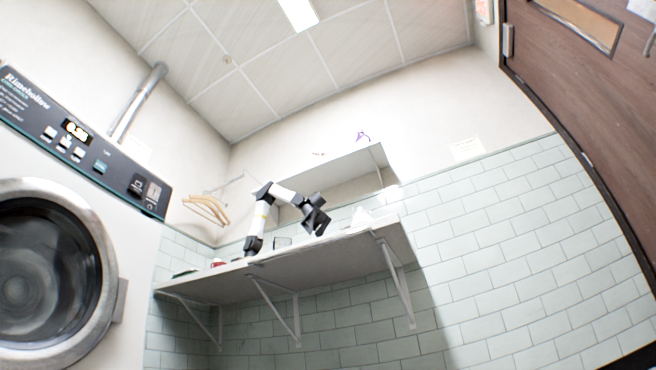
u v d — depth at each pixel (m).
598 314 0.749
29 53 0.705
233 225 1.928
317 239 0.948
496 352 0.893
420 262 1.237
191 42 1.560
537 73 1.198
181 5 1.307
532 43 1.107
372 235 0.882
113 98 1.260
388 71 2.060
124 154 0.672
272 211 1.705
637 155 0.655
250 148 2.346
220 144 2.353
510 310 0.951
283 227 1.702
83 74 1.039
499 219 1.162
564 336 0.786
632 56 0.522
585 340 0.731
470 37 1.794
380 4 1.556
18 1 0.615
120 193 0.629
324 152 1.718
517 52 1.306
